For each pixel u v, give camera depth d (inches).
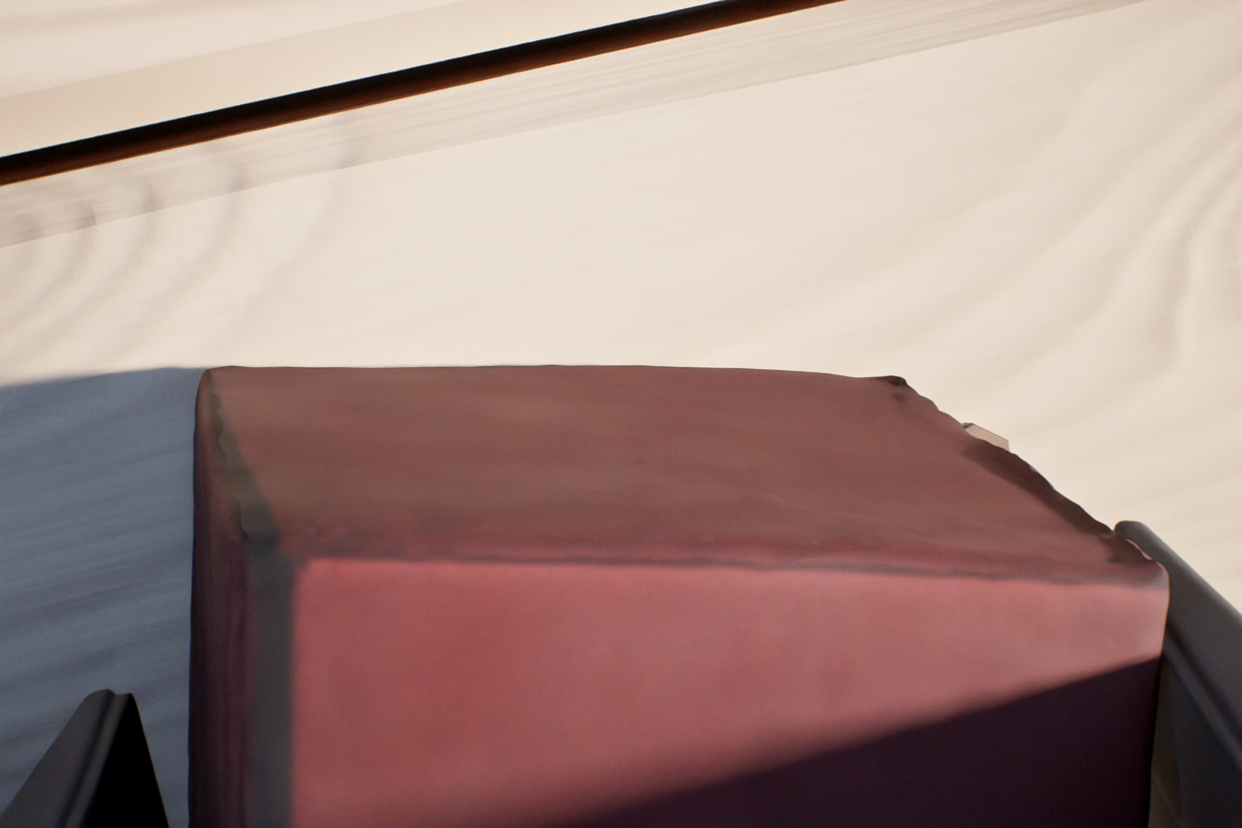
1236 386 7.79
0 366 7.07
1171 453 7.79
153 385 7.16
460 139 7.20
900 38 7.40
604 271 7.34
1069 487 7.75
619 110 7.26
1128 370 7.71
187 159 7.13
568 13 7.23
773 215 7.40
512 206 7.25
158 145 7.30
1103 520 7.80
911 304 7.54
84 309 7.08
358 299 7.22
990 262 7.56
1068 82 7.49
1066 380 7.68
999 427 7.67
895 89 7.40
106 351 7.12
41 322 7.07
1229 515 7.87
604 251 7.33
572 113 7.25
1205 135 7.61
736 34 7.38
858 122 7.40
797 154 7.38
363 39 7.11
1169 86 7.55
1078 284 7.63
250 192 7.10
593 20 7.28
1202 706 5.43
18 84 6.92
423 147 7.18
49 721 7.30
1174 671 5.60
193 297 7.13
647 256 7.36
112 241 7.06
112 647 7.29
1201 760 5.50
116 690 7.32
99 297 7.08
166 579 7.28
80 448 7.16
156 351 7.14
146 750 6.49
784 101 7.34
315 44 7.07
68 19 6.91
